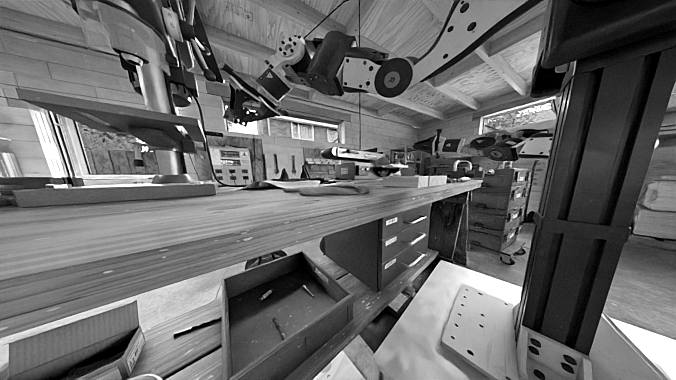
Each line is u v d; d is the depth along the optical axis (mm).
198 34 1348
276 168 2435
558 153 204
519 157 342
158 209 170
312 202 202
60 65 1429
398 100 2725
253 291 544
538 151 308
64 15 1315
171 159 420
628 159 174
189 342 387
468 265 1095
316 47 281
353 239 607
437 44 180
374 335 622
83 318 332
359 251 587
